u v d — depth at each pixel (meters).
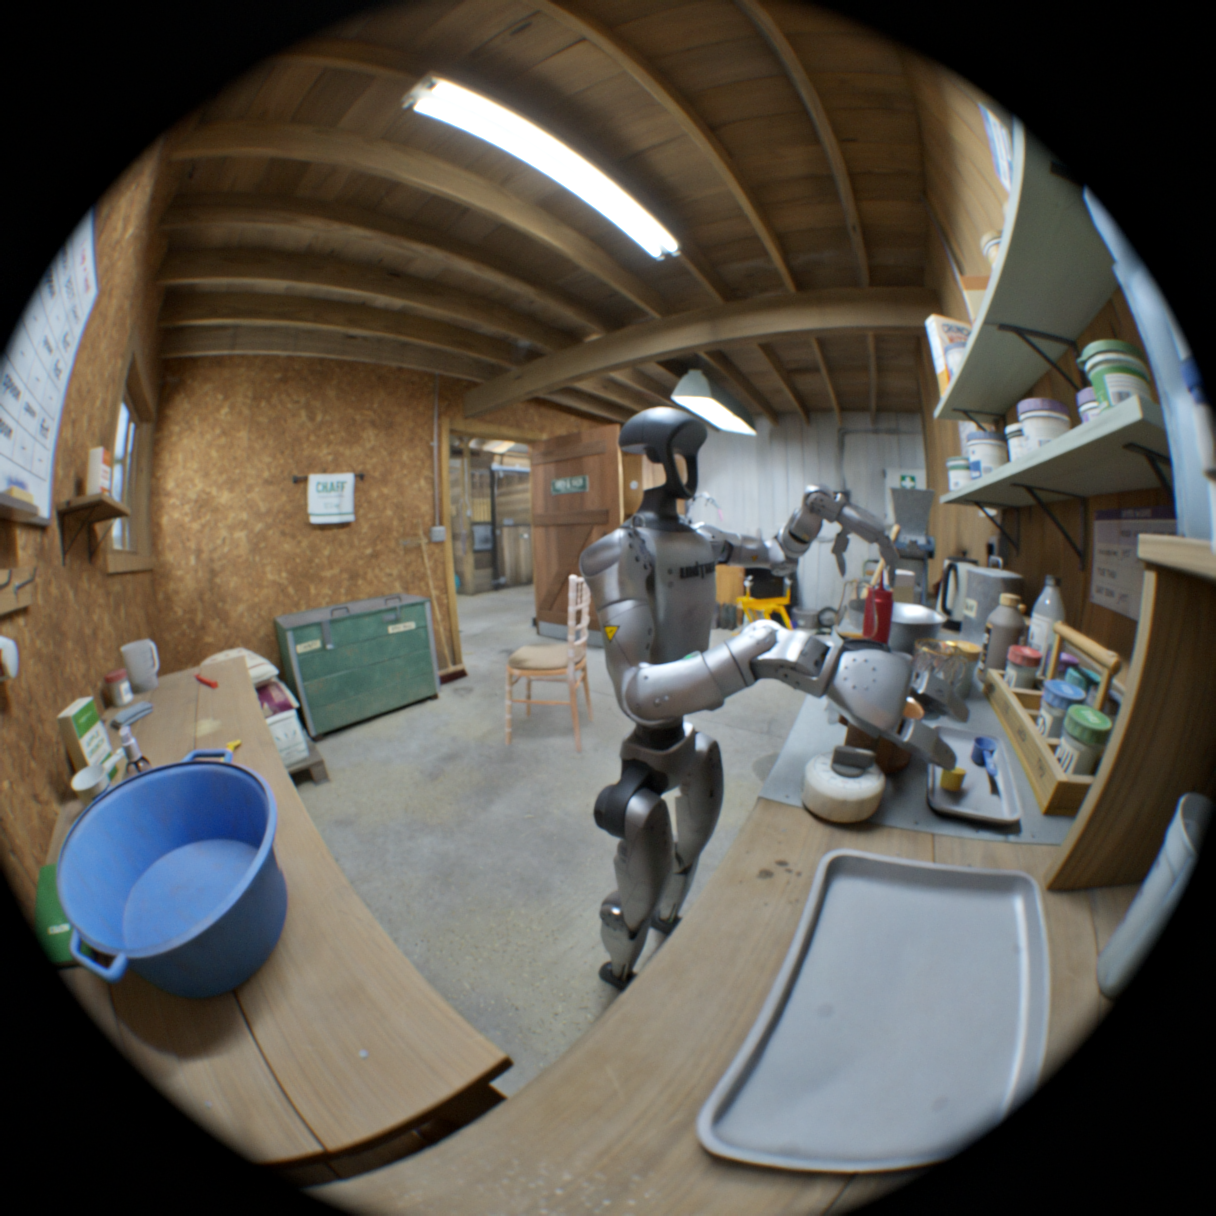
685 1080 0.108
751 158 0.702
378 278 1.315
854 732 0.405
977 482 0.588
